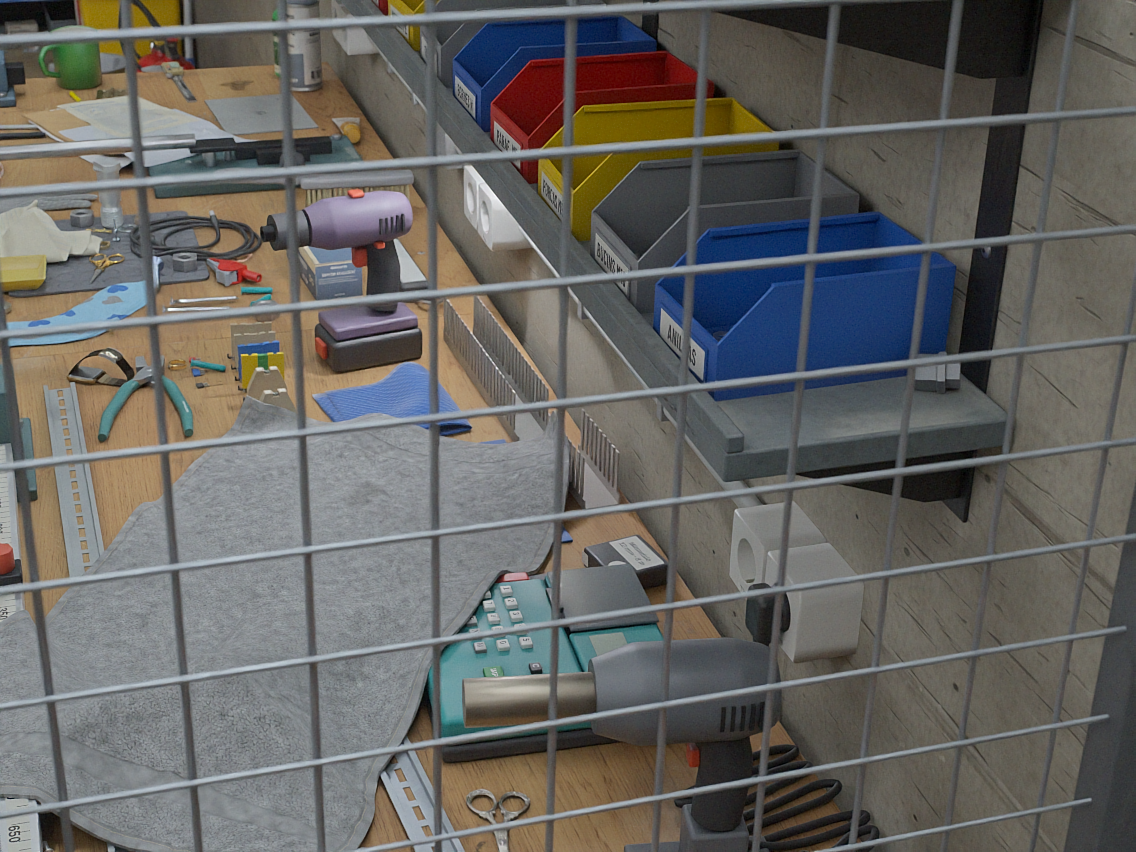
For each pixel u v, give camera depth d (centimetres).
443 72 172.8
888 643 134.2
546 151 63.1
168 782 137.3
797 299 111.6
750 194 135.4
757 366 112.9
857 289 112.8
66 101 303.7
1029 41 105.6
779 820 139.4
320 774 72.7
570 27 61.7
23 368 209.5
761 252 121.4
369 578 169.2
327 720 145.5
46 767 134.7
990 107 111.4
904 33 103.3
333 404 202.1
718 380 112.3
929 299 115.0
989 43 105.3
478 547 174.4
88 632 158.7
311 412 201.2
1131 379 100.2
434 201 63.0
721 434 106.9
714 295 121.6
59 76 308.9
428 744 73.2
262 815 134.9
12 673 145.1
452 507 181.2
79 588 165.2
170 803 136.3
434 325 65.1
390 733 146.6
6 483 174.1
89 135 286.0
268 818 134.7
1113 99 98.9
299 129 293.0
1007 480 114.6
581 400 68.1
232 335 211.2
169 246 241.1
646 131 146.1
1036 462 111.0
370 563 171.2
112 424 197.3
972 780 123.8
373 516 179.2
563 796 141.9
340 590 167.2
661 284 119.8
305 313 226.0
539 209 140.1
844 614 137.8
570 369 207.2
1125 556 81.8
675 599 168.3
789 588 75.3
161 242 244.2
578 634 154.3
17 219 242.6
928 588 126.9
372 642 153.8
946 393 115.0
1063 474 108.1
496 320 225.7
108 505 181.3
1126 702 83.2
